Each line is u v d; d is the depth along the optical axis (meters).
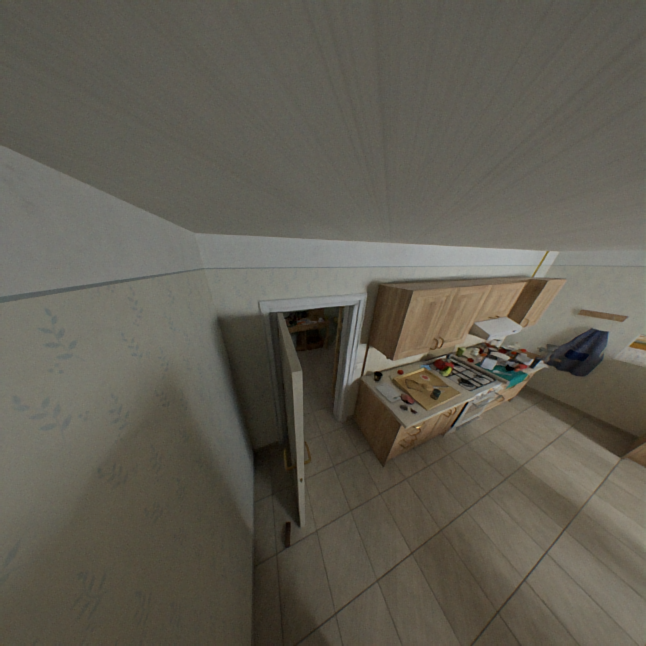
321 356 3.539
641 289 1.759
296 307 1.197
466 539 1.216
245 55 0.110
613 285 1.895
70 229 0.260
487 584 1.047
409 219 0.538
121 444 0.297
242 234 0.862
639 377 1.825
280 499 1.416
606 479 1.555
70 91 0.134
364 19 0.093
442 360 1.953
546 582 1.054
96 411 0.263
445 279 1.636
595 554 1.156
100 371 0.277
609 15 0.091
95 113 0.154
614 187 0.302
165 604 0.346
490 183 0.288
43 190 0.232
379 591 1.023
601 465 1.662
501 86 0.129
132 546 0.292
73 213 0.268
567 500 1.419
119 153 0.211
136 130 0.174
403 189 0.314
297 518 1.312
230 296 1.009
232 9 0.090
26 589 0.172
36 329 0.206
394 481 1.535
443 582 1.053
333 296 1.243
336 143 0.192
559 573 1.085
